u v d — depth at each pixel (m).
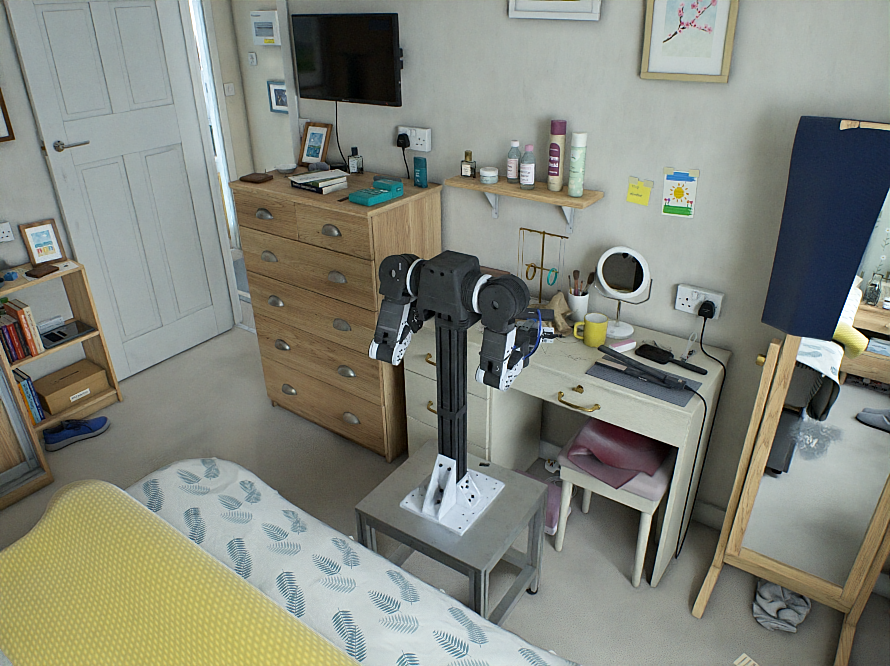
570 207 2.287
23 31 2.629
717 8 1.755
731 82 1.829
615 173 2.147
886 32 1.566
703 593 2.119
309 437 2.995
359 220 2.313
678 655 1.963
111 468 2.805
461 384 1.744
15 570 1.453
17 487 2.600
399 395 2.741
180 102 3.304
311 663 1.182
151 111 3.191
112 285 3.274
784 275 1.738
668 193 2.065
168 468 1.811
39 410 2.981
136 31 3.021
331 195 2.462
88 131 2.966
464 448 1.864
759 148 1.853
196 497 1.691
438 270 1.549
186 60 3.307
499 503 1.915
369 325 2.505
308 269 2.596
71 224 3.018
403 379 2.734
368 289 2.428
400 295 1.666
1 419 2.540
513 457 2.606
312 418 3.011
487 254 2.599
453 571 2.281
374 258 2.372
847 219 1.585
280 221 2.584
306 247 2.550
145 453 2.899
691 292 2.119
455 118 2.437
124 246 3.272
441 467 1.867
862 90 1.646
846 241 1.605
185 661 1.233
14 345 2.800
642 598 2.160
